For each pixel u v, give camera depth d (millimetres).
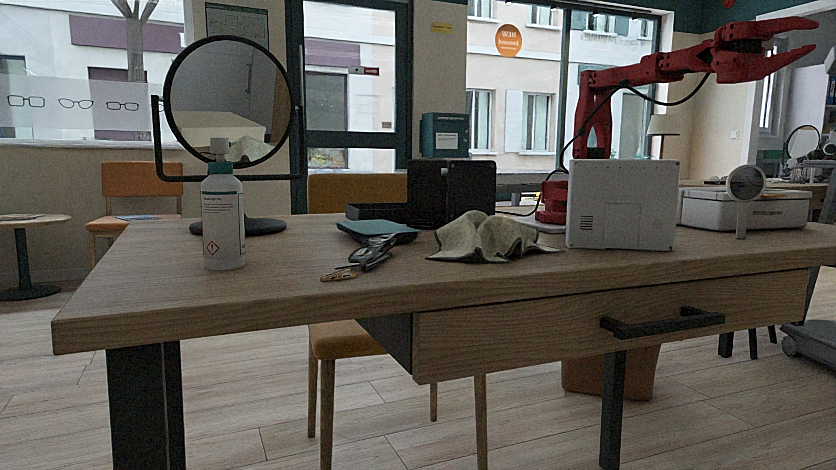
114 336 414
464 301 536
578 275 590
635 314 643
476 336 557
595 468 1517
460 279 535
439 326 537
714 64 638
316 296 474
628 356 1902
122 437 445
